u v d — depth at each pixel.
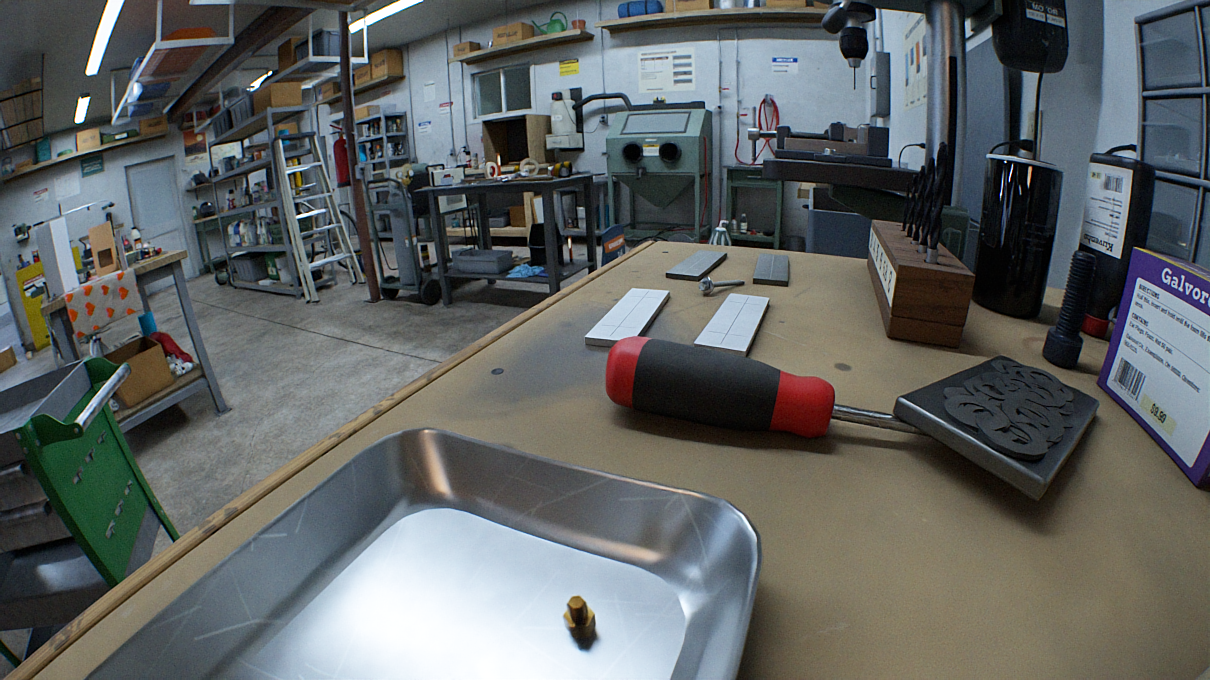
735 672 0.071
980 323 0.283
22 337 2.709
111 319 1.212
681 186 4.109
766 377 0.175
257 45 3.051
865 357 0.244
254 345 2.666
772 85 3.854
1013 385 0.167
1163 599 0.060
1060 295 0.345
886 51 2.339
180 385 1.628
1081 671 0.058
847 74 3.520
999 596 0.092
